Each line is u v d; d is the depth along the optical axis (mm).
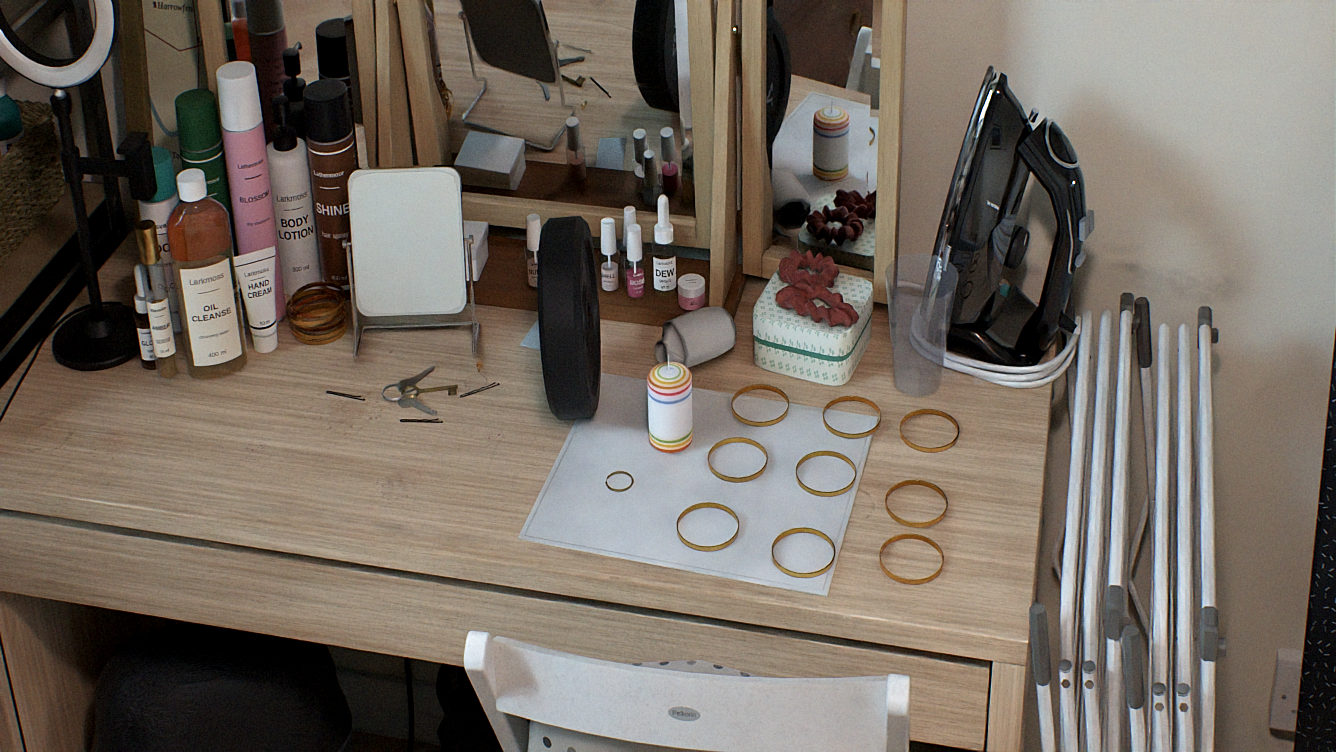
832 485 2044
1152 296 2307
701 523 2000
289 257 2347
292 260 2348
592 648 2000
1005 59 2220
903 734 1808
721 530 1990
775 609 1904
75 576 2135
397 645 2064
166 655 2270
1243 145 2196
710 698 1813
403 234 2205
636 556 1961
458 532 2002
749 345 2261
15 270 2410
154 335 2199
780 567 1934
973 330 2209
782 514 2008
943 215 2172
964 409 2149
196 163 2261
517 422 2153
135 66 2430
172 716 2254
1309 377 2304
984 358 2210
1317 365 2294
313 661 2323
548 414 2163
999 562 1941
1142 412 2379
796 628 1908
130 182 2183
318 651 2335
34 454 2131
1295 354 2295
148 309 2186
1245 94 2169
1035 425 2122
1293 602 2447
